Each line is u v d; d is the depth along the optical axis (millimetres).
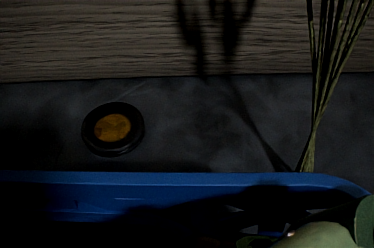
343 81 280
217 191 104
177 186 103
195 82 287
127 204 112
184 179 103
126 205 112
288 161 243
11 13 251
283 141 252
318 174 102
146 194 106
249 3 245
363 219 58
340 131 254
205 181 103
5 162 254
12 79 293
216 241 97
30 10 250
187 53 274
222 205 228
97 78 292
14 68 285
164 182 103
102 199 111
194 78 290
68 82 295
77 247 216
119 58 278
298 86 280
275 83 283
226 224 116
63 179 105
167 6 248
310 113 264
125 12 251
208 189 103
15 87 295
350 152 244
